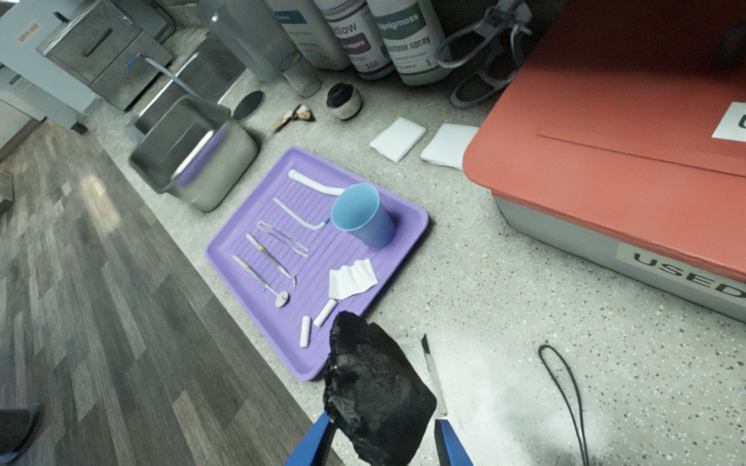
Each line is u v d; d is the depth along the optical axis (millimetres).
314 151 625
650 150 236
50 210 4048
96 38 1158
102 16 1149
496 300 355
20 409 2168
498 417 306
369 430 103
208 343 1816
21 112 6546
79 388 2141
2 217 4801
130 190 3268
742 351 258
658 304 292
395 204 461
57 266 3186
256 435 1431
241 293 511
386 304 411
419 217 432
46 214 4042
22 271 3510
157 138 792
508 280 359
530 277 351
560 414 287
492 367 327
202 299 2011
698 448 245
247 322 500
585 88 285
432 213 443
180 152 833
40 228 3899
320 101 699
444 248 412
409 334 381
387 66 620
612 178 240
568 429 280
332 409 107
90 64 1171
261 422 1449
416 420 109
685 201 214
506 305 348
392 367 115
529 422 294
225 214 661
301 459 99
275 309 483
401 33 497
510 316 342
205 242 647
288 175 620
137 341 2104
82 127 5251
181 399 1715
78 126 5392
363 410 105
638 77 268
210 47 1203
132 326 2202
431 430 325
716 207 205
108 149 1186
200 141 854
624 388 277
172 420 1677
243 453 1418
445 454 111
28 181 5128
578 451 271
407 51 520
